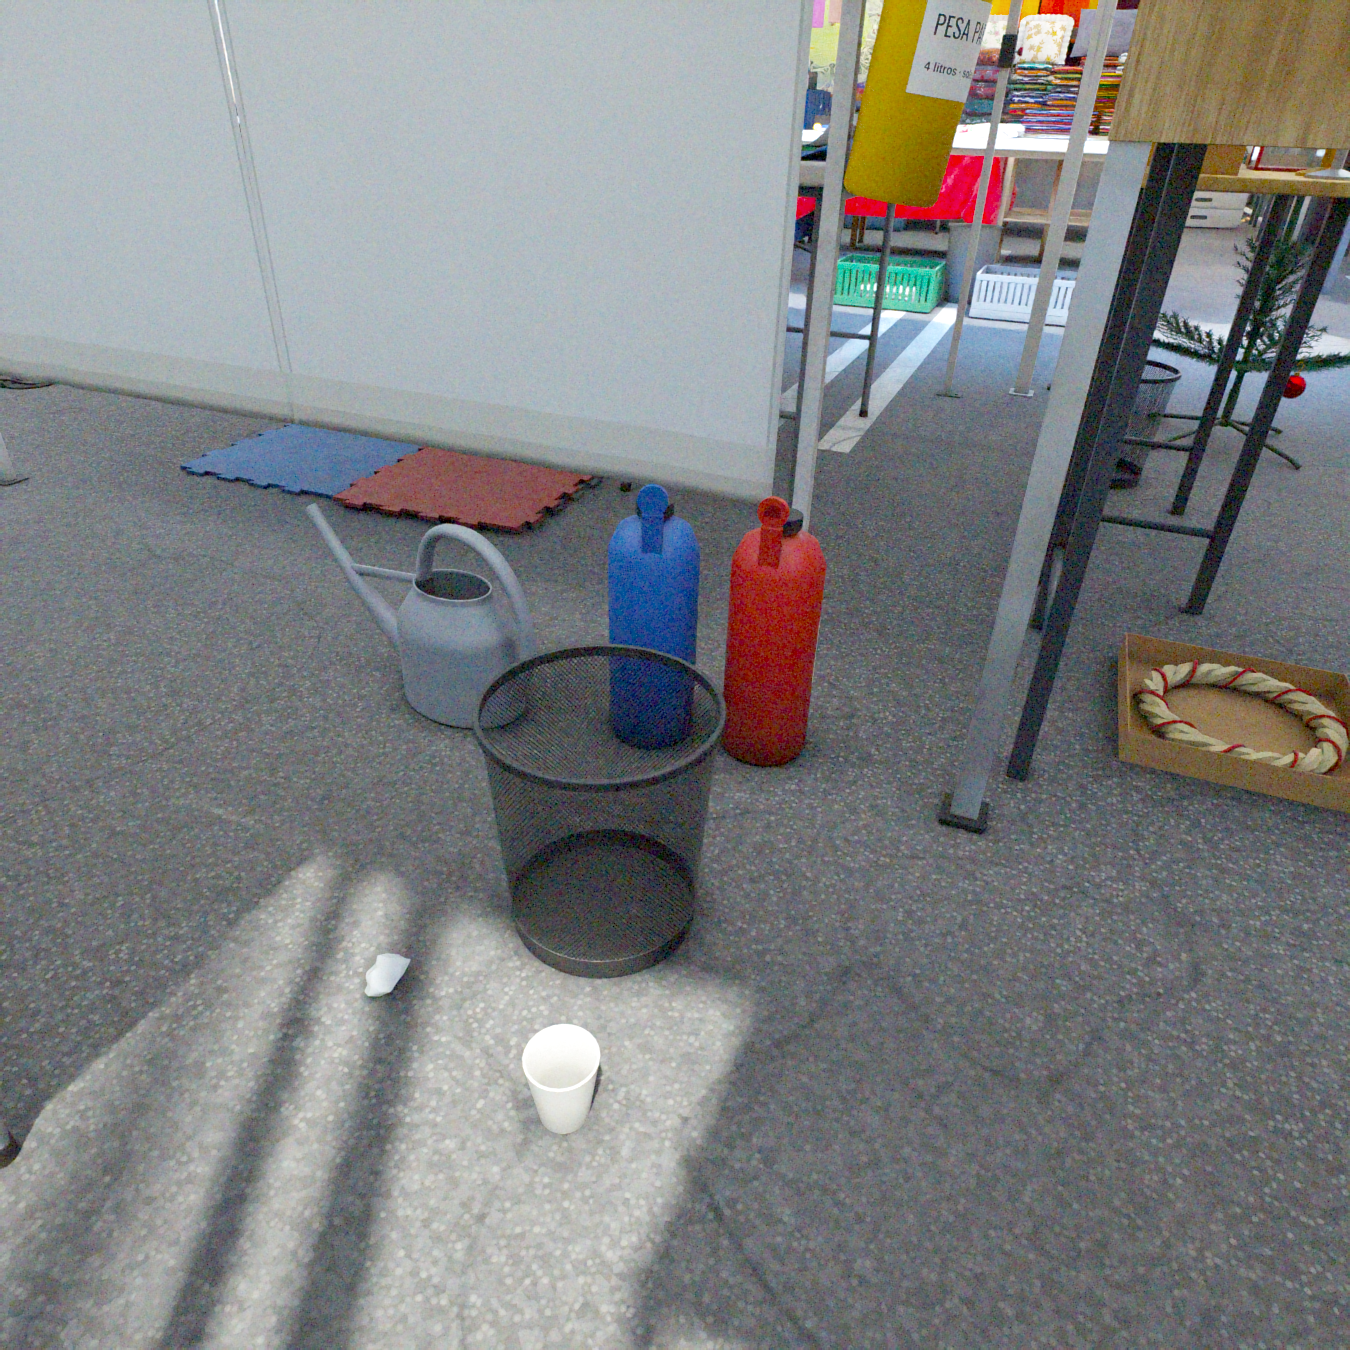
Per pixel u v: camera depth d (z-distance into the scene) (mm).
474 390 1564
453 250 1456
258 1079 891
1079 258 6553
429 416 1627
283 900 1091
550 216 1371
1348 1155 856
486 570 1881
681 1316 726
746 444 1419
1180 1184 828
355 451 2467
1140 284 987
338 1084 889
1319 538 2157
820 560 1207
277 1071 899
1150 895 1139
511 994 985
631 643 1278
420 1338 708
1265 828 1255
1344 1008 1000
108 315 1799
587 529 2080
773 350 1335
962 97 1133
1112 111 5330
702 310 1350
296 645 1602
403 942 1042
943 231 7883
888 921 1090
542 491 2221
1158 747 1347
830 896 1122
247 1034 934
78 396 2874
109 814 1213
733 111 1206
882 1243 778
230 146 1519
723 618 1732
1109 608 1813
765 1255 767
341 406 1690
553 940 986
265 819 1213
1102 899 1131
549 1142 845
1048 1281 756
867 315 4430
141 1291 731
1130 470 2385
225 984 986
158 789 1259
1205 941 1077
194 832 1188
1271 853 1212
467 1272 749
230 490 2224
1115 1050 947
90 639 1599
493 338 1506
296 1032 937
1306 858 1205
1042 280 3026
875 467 2505
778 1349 709
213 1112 861
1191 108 791
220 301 1678
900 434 2774
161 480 2268
